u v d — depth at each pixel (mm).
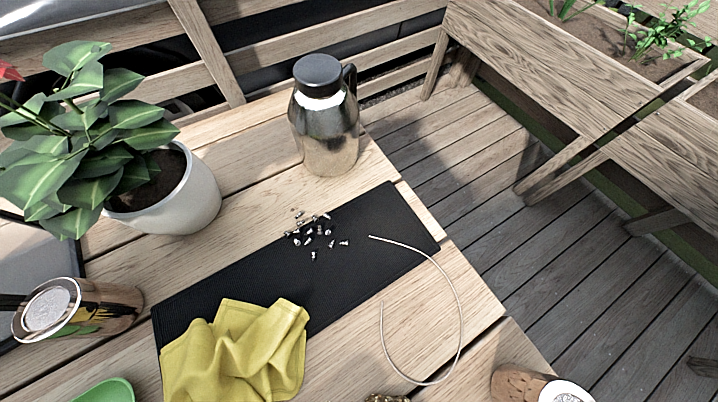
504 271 1119
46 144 260
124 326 347
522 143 1483
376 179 489
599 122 853
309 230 426
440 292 390
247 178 486
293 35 988
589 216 1257
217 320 363
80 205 231
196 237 427
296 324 358
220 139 909
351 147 437
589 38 881
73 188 239
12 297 293
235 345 303
